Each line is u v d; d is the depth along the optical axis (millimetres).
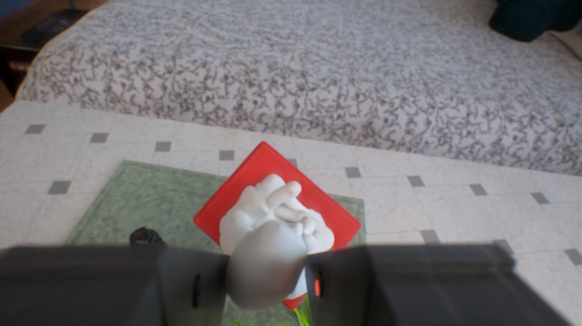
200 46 809
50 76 740
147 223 383
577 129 756
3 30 2319
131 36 822
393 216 434
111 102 772
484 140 760
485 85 833
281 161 217
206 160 472
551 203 484
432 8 1229
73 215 384
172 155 472
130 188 416
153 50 780
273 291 108
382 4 1202
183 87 742
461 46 994
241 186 215
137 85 745
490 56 969
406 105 749
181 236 375
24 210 382
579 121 764
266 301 109
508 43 1060
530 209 470
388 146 779
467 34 1059
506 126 756
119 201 400
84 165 441
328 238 184
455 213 450
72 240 358
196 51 785
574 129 755
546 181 518
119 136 488
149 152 471
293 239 118
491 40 1064
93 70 737
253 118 764
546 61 986
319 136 794
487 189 491
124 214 388
